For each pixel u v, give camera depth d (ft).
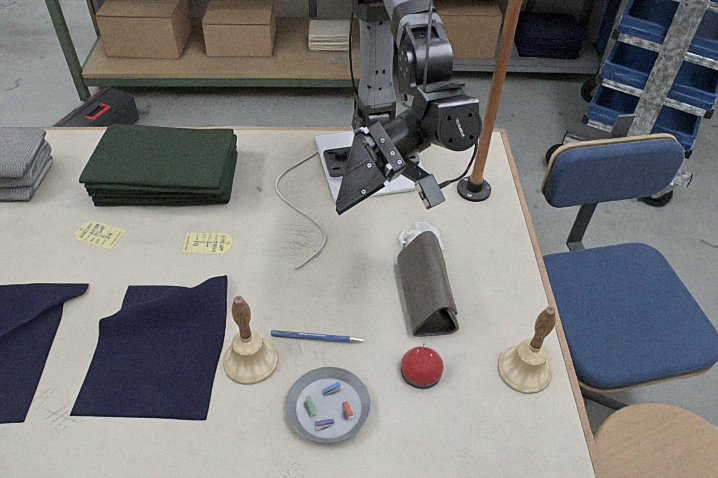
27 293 3.254
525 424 2.844
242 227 3.639
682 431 4.039
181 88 9.542
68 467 2.634
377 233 3.640
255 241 3.567
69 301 3.236
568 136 8.007
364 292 3.341
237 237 3.584
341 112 9.230
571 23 9.789
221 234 3.593
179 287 3.141
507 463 2.714
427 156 4.133
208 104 9.274
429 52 2.565
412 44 2.572
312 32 9.174
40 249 3.474
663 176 4.779
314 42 9.261
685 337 4.628
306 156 4.095
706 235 7.724
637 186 4.806
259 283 3.360
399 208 3.788
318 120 9.079
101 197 3.671
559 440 2.794
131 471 2.635
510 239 3.640
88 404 2.835
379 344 3.119
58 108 9.116
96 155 3.683
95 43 9.507
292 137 4.227
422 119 2.611
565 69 9.621
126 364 2.985
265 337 3.126
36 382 2.900
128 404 2.843
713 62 6.470
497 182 3.979
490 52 9.595
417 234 3.567
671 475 3.843
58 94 9.360
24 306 3.194
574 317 4.729
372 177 2.607
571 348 4.546
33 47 10.274
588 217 5.295
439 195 2.692
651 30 6.644
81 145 4.109
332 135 4.201
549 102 9.589
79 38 10.497
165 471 2.641
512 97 9.645
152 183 3.550
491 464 2.710
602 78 7.230
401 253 3.405
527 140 8.915
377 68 3.438
